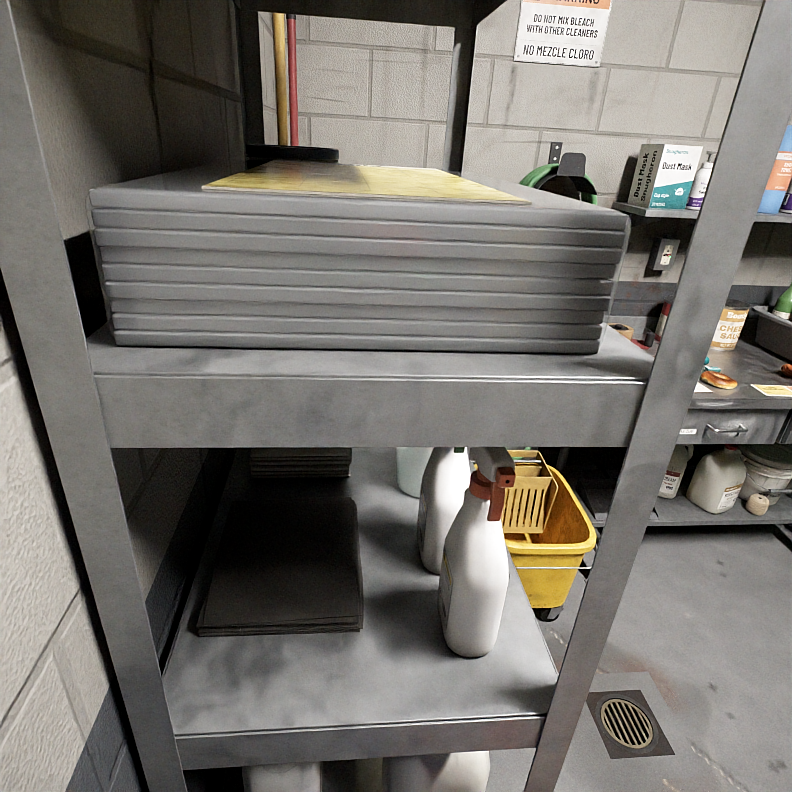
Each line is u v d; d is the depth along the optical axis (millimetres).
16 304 311
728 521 2176
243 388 352
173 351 378
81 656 425
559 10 1663
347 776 907
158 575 607
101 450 360
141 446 365
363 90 1720
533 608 1959
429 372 368
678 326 356
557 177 1898
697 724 1592
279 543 730
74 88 407
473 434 385
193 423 360
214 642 614
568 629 1882
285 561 700
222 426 363
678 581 2123
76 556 416
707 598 2049
